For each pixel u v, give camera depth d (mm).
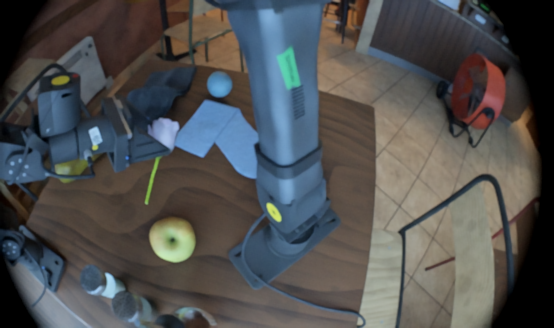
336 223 409
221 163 476
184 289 338
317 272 369
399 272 642
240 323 316
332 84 1892
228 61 1982
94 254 346
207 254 375
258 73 185
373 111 602
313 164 250
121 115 314
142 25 1745
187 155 481
